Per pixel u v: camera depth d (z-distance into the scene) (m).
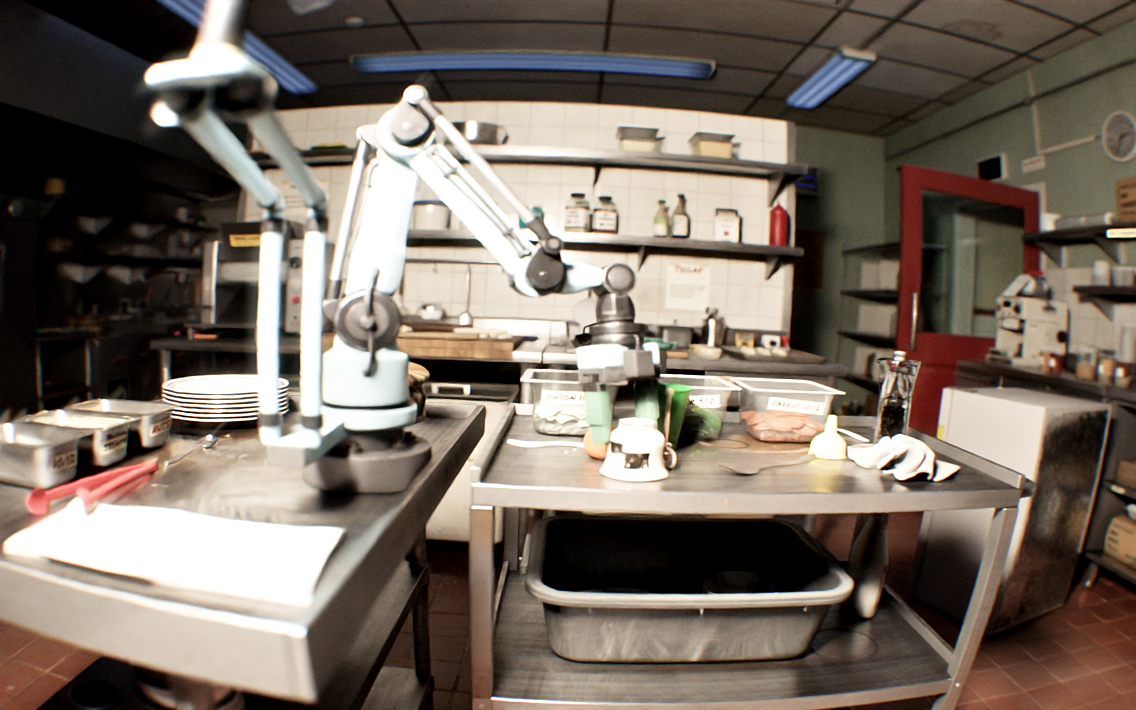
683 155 2.642
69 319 3.566
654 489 0.785
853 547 1.119
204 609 0.363
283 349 2.295
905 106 4.416
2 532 0.469
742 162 2.642
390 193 0.774
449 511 2.421
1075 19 2.277
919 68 3.578
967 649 0.808
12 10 1.789
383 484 0.738
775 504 0.778
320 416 0.606
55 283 3.648
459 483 2.403
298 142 2.932
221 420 0.991
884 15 2.905
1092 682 1.369
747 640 0.907
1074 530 1.823
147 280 4.793
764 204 2.956
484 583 0.794
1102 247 2.539
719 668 0.914
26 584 0.360
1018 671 1.529
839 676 0.867
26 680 1.203
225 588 0.445
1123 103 2.315
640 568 1.207
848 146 5.480
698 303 3.018
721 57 3.979
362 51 4.006
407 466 0.755
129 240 4.502
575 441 1.043
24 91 2.077
